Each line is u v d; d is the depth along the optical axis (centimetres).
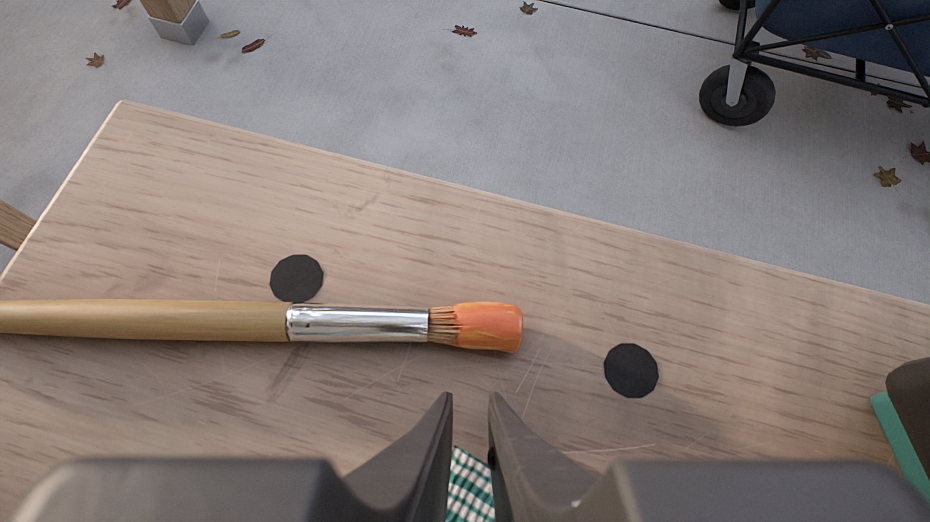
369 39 139.4
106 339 16.4
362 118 129.2
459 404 16.1
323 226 18.2
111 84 130.2
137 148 19.2
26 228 59.4
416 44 139.4
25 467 14.9
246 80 132.4
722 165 128.1
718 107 128.9
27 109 126.3
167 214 18.2
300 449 15.4
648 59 140.6
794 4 101.6
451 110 131.3
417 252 18.0
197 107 128.5
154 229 17.9
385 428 15.7
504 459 9.5
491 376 16.4
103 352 16.2
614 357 16.8
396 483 7.5
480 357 16.7
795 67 111.0
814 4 99.9
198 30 136.2
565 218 18.8
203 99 129.5
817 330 17.5
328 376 16.2
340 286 17.4
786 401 16.5
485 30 142.3
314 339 15.9
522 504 7.2
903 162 130.7
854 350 17.3
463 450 14.4
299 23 140.6
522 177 124.4
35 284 17.0
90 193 18.4
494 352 16.7
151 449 15.2
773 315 17.6
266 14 141.4
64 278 17.1
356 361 16.5
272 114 128.6
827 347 17.3
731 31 145.9
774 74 140.4
